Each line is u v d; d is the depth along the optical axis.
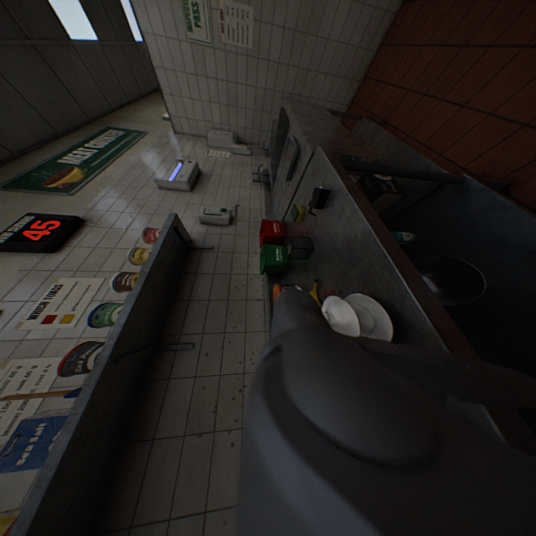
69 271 0.787
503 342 0.504
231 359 0.667
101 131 1.707
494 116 0.706
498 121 0.693
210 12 1.203
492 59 0.721
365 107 1.507
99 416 0.402
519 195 0.629
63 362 0.442
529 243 0.469
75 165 1.290
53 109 1.471
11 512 0.340
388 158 1.011
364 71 1.510
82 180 1.194
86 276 0.784
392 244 0.262
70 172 1.229
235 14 1.211
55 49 1.460
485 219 0.557
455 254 0.630
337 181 0.393
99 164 1.346
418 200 0.831
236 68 1.474
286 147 0.919
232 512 0.452
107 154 1.456
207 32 1.284
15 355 0.580
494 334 0.523
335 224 0.391
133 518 0.426
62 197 1.075
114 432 0.456
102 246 0.895
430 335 0.185
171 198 1.226
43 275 0.758
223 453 0.514
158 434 0.518
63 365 0.441
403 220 0.845
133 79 2.434
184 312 0.751
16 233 0.811
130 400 0.518
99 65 1.884
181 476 0.476
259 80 1.551
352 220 0.330
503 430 0.134
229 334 0.722
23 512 0.280
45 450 0.374
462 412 0.155
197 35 1.297
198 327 0.721
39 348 0.601
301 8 1.196
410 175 0.585
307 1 1.170
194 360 0.647
